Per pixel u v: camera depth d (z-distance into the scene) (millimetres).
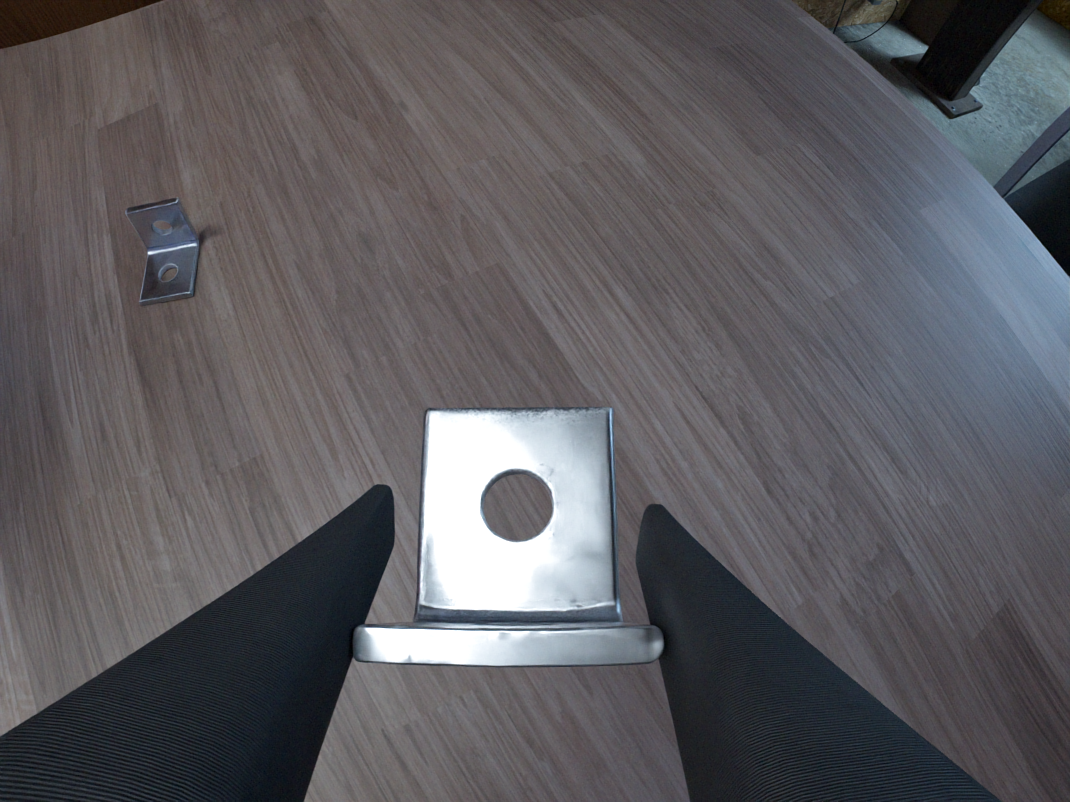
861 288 426
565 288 395
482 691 290
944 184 501
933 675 310
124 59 471
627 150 457
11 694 253
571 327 383
